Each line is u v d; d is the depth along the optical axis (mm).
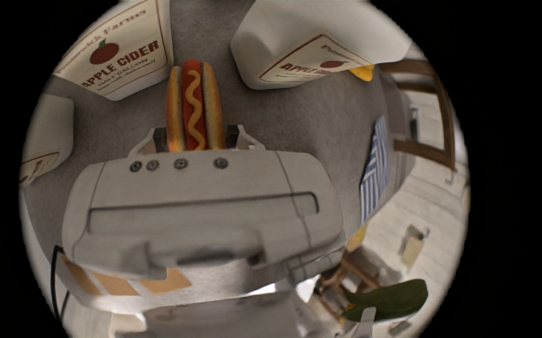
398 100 325
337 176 256
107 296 169
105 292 166
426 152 197
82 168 115
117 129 125
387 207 1160
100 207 56
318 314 1210
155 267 70
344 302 1978
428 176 543
